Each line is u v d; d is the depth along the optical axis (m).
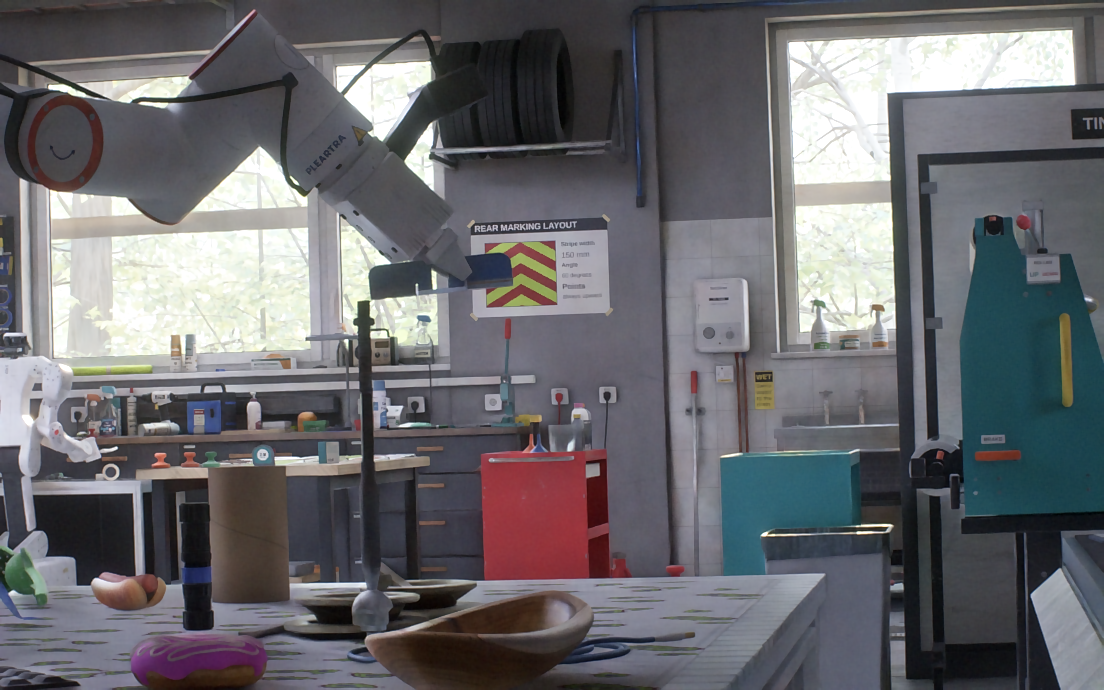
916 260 8.850
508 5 13.047
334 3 13.269
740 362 12.851
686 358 12.899
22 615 2.586
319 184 2.038
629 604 2.537
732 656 1.969
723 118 12.900
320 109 2.017
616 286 12.910
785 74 12.992
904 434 8.834
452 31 13.094
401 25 13.203
